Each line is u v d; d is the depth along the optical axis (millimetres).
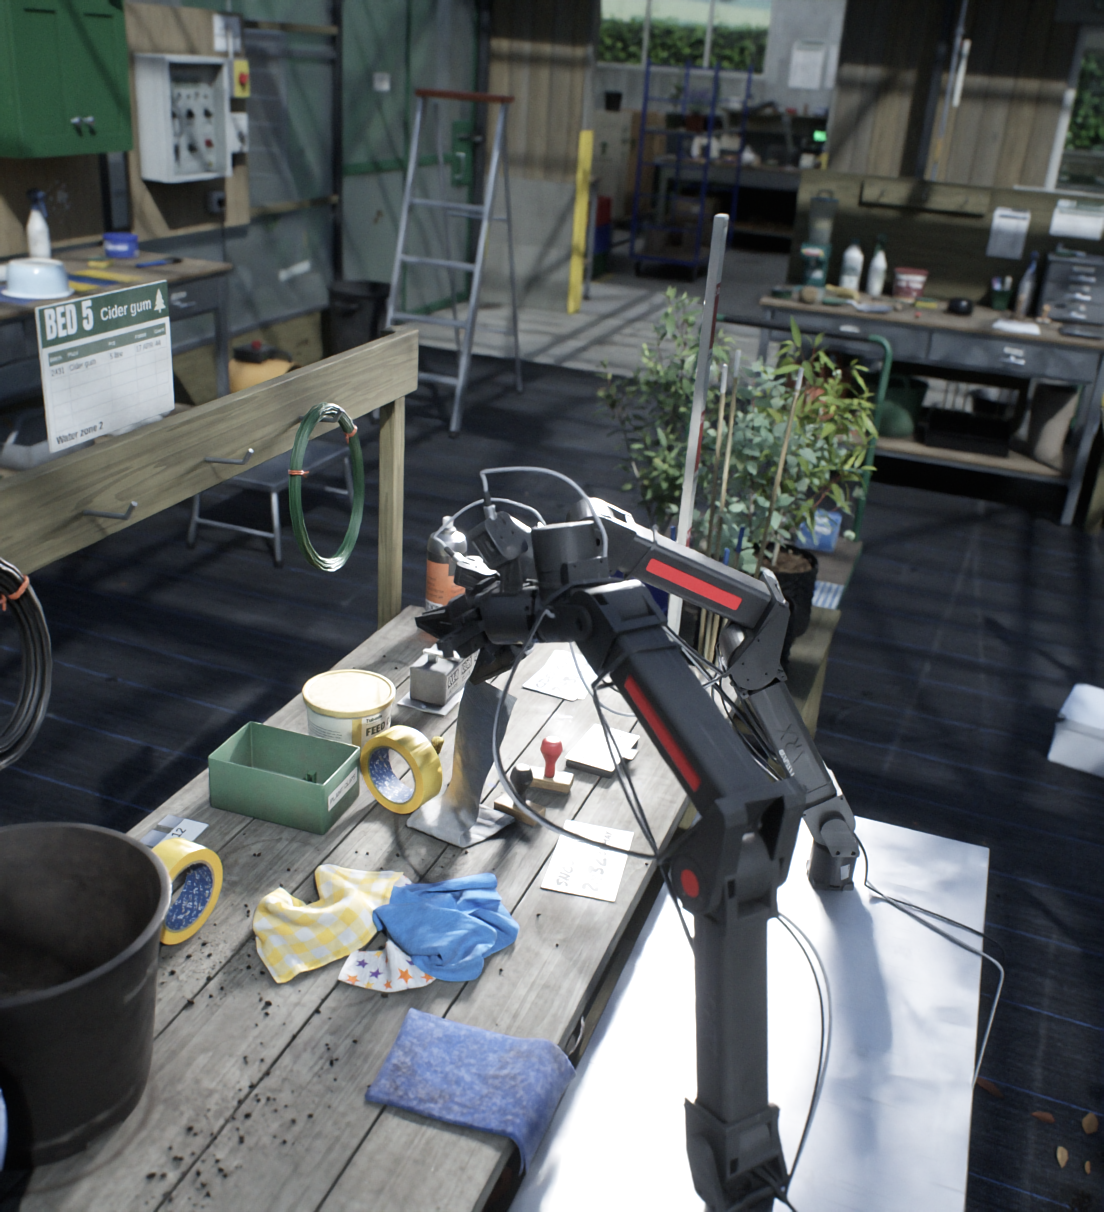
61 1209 1060
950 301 5519
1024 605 4598
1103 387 5183
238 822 1593
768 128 12809
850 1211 1189
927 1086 1343
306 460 4621
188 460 1488
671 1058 1354
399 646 2085
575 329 8617
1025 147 7699
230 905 1441
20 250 4848
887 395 5679
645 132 11240
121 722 3395
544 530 1178
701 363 1948
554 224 8894
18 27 4310
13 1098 1044
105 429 1370
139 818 2994
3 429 4621
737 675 1493
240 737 1659
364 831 1594
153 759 3237
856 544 4377
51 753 3230
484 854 1566
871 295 5842
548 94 8574
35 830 1201
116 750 3265
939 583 4744
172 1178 1096
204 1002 1296
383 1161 1128
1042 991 2645
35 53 4416
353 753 1621
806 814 1594
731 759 1035
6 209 4740
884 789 3348
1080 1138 2282
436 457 5749
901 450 5619
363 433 6018
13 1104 1048
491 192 5875
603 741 1813
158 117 5277
